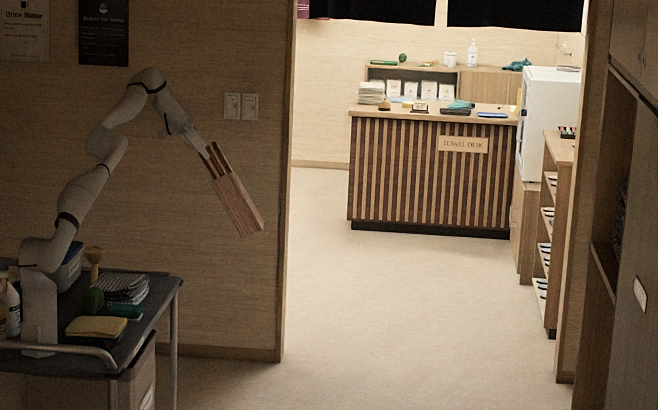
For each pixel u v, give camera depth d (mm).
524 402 5461
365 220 8020
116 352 3518
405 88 9336
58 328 3682
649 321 2270
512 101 9202
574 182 5471
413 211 7979
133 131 5572
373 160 7906
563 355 5655
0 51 5527
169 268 5719
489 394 5531
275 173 5565
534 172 7095
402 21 5558
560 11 5481
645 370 2277
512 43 9416
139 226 5680
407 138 7865
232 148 5553
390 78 9549
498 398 5491
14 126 5612
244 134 5533
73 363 3425
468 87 9204
